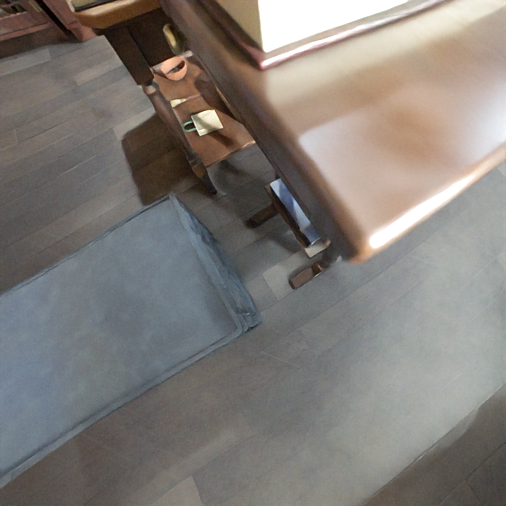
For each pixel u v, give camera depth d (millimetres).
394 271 960
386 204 57
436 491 721
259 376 851
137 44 438
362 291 939
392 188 59
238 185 1091
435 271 954
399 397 813
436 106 67
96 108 1283
